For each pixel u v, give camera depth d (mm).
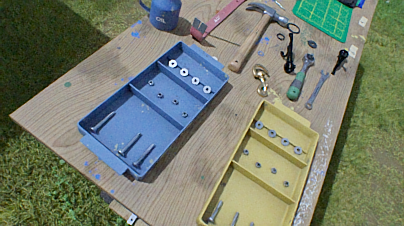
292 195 555
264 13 840
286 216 525
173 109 589
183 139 560
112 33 1644
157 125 558
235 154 572
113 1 1792
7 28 1456
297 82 711
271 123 642
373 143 1746
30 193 1068
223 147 576
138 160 499
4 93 1256
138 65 629
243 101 658
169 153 536
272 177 567
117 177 486
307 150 626
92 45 1566
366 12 1073
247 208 517
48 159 1149
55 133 497
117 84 587
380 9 2722
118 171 460
